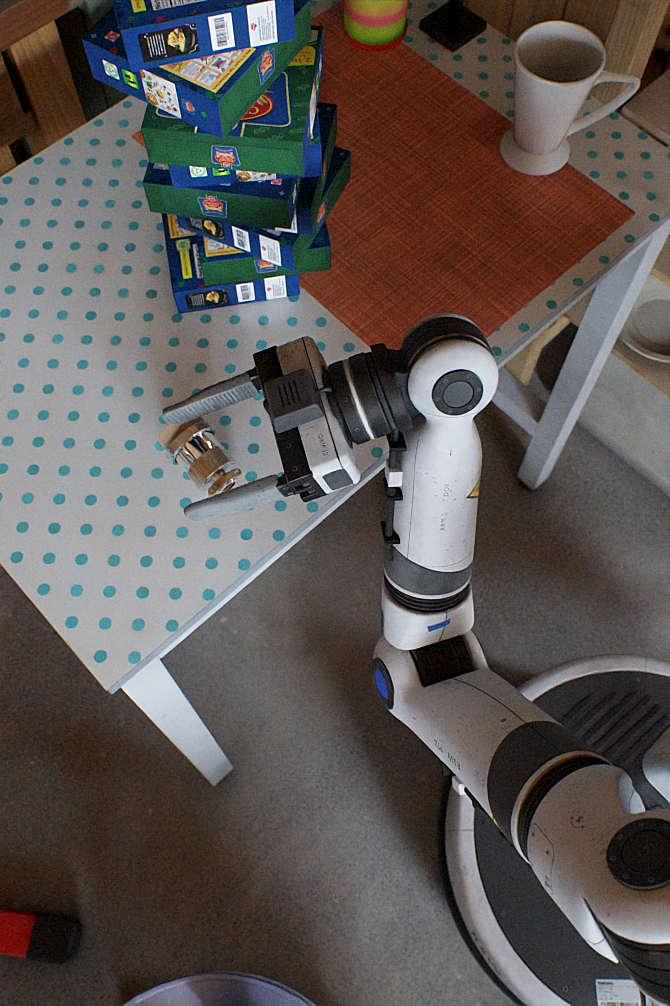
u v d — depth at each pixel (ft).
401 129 3.476
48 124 4.191
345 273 3.198
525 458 5.467
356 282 3.182
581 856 1.853
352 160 3.412
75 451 2.916
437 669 2.640
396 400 2.129
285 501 2.842
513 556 5.556
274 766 5.050
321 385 2.194
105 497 2.849
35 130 4.254
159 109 2.385
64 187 3.367
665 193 3.348
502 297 3.154
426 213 3.307
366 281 3.183
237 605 5.433
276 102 2.390
